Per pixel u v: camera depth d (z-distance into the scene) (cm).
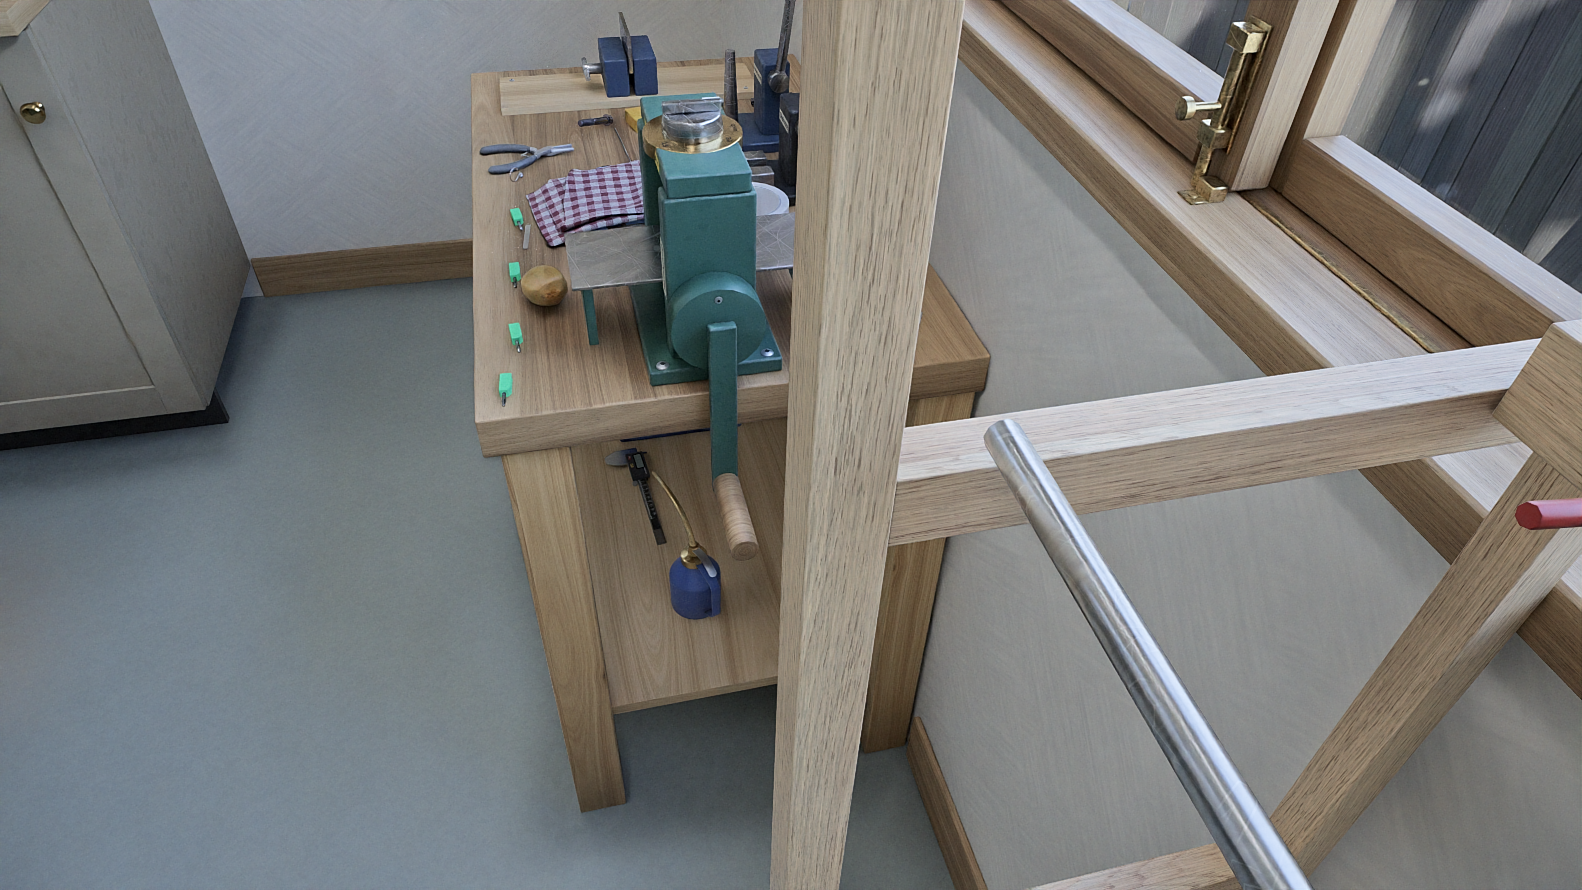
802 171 24.5
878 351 26.1
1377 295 63.0
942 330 110.8
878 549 31.6
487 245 121.3
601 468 176.3
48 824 147.1
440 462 208.0
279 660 169.9
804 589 32.1
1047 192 90.7
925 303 114.7
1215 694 75.8
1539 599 45.7
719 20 234.2
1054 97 85.3
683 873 144.6
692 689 142.4
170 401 200.7
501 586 183.6
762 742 161.0
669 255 93.9
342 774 154.5
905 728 157.6
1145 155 77.3
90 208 172.4
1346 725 55.6
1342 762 56.3
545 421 98.7
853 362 26.2
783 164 132.4
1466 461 51.3
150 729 159.3
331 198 239.8
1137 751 88.7
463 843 146.9
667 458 178.8
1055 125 84.1
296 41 215.4
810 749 38.8
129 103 187.0
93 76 173.5
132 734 158.5
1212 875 62.0
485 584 183.8
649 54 150.9
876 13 20.2
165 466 204.5
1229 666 73.5
